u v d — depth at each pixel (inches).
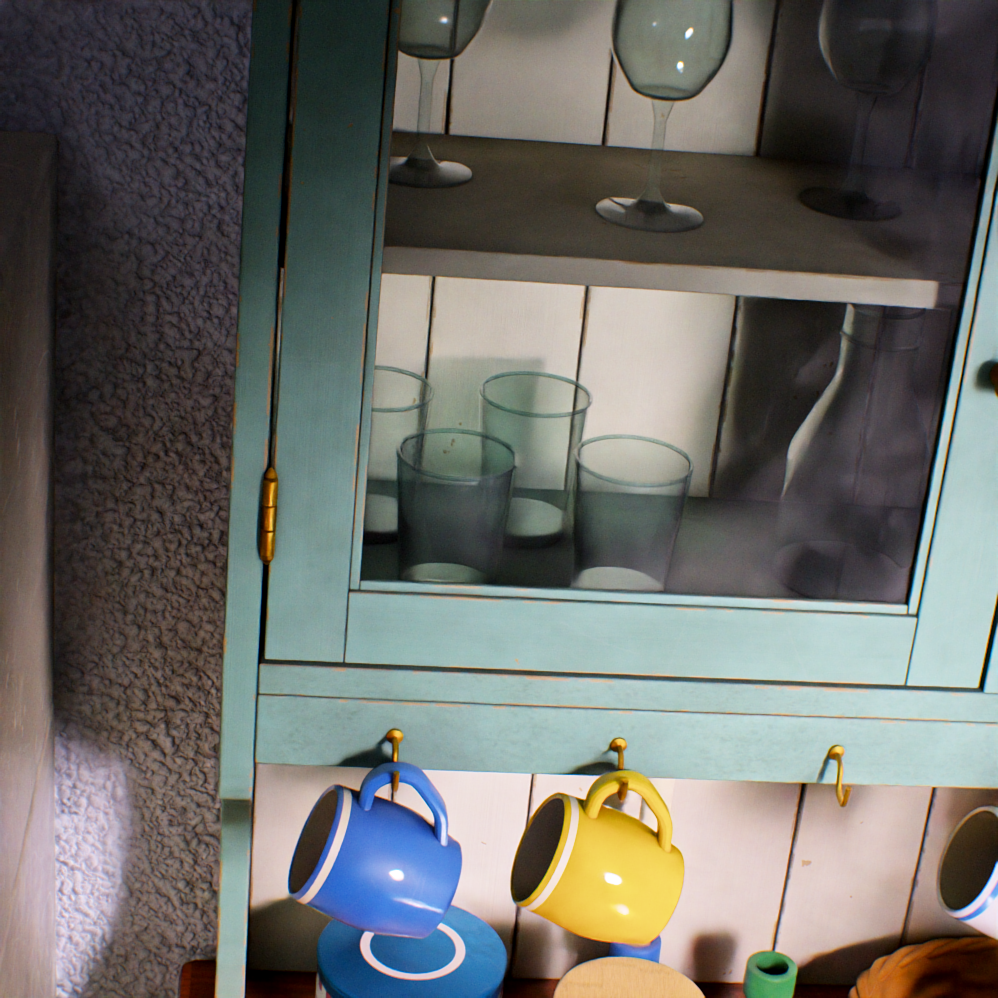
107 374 58.56
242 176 56.57
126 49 54.99
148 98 55.54
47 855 60.62
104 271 57.39
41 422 53.92
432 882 50.08
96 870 65.22
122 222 56.88
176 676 62.62
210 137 56.06
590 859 50.09
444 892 50.25
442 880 50.24
